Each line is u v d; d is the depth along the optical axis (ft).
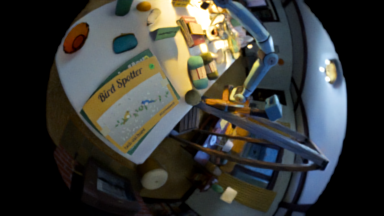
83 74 0.376
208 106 2.062
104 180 1.379
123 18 0.488
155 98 0.881
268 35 0.709
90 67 0.432
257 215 2.181
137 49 0.825
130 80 0.655
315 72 1.944
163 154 4.117
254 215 2.319
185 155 5.324
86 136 1.372
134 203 1.371
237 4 0.467
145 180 2.299
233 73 9.019
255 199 3.331
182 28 1.136
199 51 1.621
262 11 6.473
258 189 3.867
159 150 3.900
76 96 0.343
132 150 0.837
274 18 5.494
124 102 0.648
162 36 0.961
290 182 2.647
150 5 0.591
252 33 0.795
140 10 0.567
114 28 0.475
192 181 5.372
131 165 2.814
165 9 0.844
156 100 0.893
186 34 1.211
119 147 0.626
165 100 0.974
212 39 1.564
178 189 5.339
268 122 2.125
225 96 2.467
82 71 0.353
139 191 2.931
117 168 2.264
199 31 1.227
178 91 1.439
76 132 1.007
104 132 0.510
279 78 9.565
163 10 0.830
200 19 1.440
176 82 1.379
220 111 1.842
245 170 5.963
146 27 0.790
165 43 1.082
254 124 1.365
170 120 1.411
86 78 0.423
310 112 3.097
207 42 1.714
